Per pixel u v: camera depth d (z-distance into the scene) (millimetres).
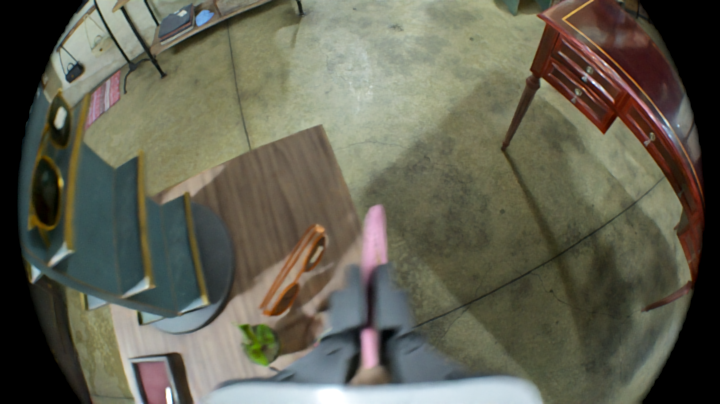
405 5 1912
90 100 225
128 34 1828
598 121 862
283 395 82
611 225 1272
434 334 1193
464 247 1310
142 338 403
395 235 1353
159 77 1883
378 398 81
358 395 82
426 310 1231
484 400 78
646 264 1169
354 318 124
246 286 427
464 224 1346
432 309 1230
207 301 376
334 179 475
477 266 1276
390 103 1599
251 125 1621
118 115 1806
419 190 1417
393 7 1908
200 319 400
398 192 1421
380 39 1787
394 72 1677
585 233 1275
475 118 1534
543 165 1416
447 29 1795
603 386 987
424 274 1284
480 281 1253
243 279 431
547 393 1037
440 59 1696
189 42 1991
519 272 1249
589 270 1211
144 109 1780
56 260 163
